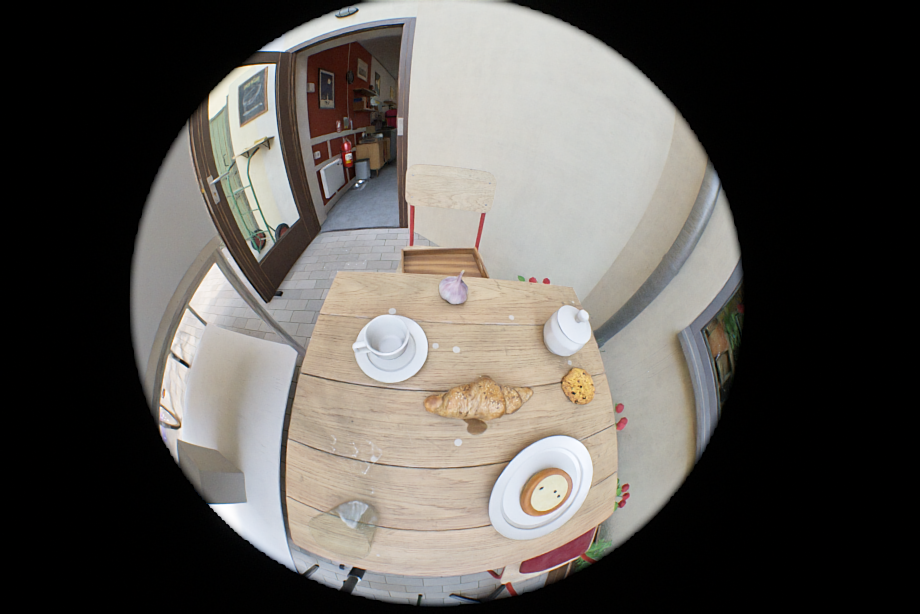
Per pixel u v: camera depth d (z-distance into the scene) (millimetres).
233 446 343
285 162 945
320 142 1440
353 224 1862
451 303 353
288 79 389
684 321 278
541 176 760
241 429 427
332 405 233
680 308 304
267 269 1092
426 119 925
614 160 427
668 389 296
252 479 279
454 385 273
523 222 1010
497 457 203
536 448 194
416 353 288
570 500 127
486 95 598
